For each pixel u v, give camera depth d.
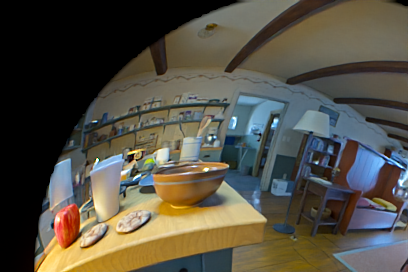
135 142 1.008
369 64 0.893
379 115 2.988
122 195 0.233
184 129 1.586
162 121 1.088
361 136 3.904
